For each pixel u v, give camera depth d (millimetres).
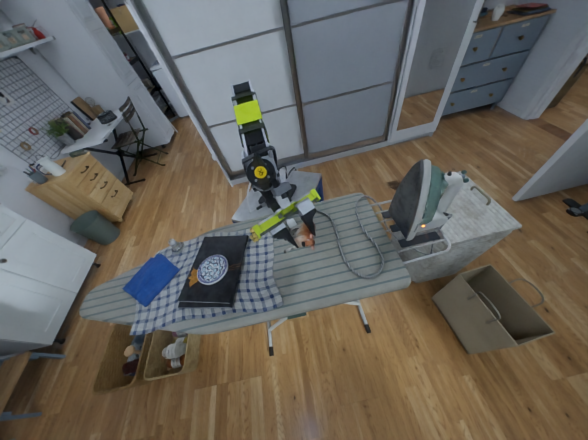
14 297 1290
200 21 1318
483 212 954
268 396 1127
